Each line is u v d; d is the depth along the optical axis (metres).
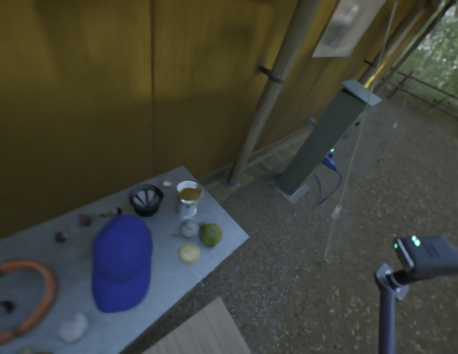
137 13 0.684
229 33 1.000
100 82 0.750
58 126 0.755
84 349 0.477
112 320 0.525
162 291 0.598
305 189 2.279
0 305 0.490
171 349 0.596
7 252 0.563
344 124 1.509
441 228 2.466
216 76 1.135
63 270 0.569
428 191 2.999
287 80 1.740
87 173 0.981
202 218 0.800
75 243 0.623
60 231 0.608
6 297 0.502
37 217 0.958
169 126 1.143
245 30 1.056
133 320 0.536
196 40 0.902
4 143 0.678
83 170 0.955
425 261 0.315
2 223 0.863
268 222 1.835
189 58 0.939
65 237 0.627
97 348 0.484
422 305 1.676
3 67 0.561
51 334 0.480
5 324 0.471
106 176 1.073
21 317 0.485
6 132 0.662
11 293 0.509
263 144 2.395
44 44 0.585
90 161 0.947
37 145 0.750
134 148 1.074
